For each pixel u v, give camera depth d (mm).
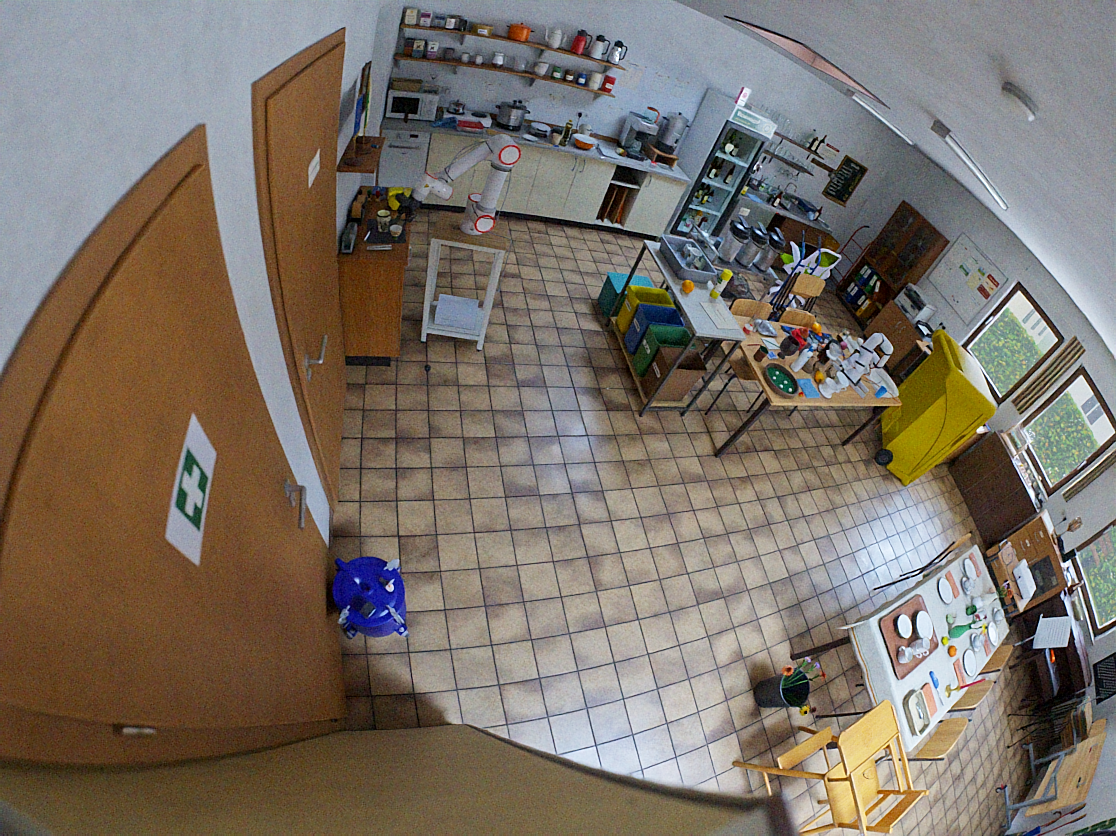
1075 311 2735
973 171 1697
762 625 2417
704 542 2694
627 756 1757
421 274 3470
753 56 3695
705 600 2437
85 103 189
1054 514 2969
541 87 3769
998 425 3848
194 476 544
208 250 560
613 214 4705
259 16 514
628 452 2969
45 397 212
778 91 4071
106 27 160
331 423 2028
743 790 1712
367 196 2484
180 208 437
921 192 4650
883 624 1774
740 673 2182
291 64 761
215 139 535
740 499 3001
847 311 5891
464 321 2967
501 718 1747
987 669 1755
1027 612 2818
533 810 266
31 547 166
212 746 410
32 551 166
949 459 4155
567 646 2066
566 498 2616
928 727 1369
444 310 2926
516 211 4317
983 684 1647
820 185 5280
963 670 1684
